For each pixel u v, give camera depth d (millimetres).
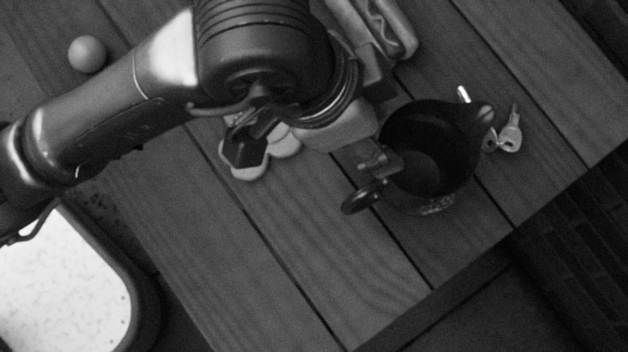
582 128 787
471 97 796
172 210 767
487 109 664
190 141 785
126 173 777
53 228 1353
